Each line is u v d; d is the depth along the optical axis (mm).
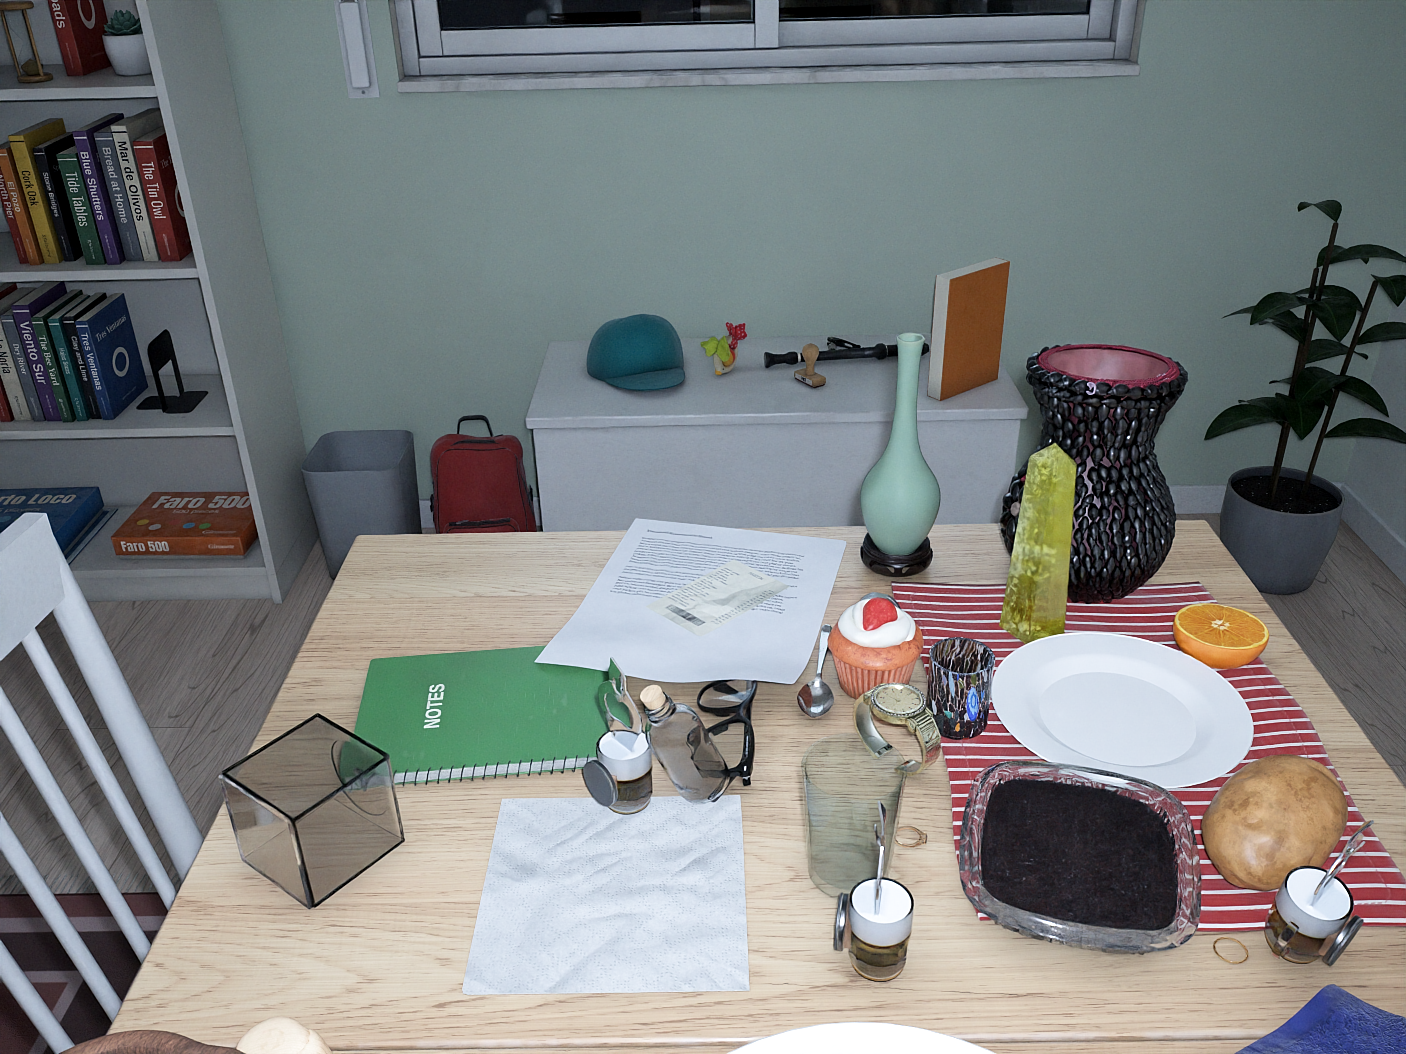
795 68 2325
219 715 2186
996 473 2235
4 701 947
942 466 2228
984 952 743
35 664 1006
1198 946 743
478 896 792
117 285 2469
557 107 2334
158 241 2188
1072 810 811
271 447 2462
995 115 2338
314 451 2534
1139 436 1001
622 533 1208
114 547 2489
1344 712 937
